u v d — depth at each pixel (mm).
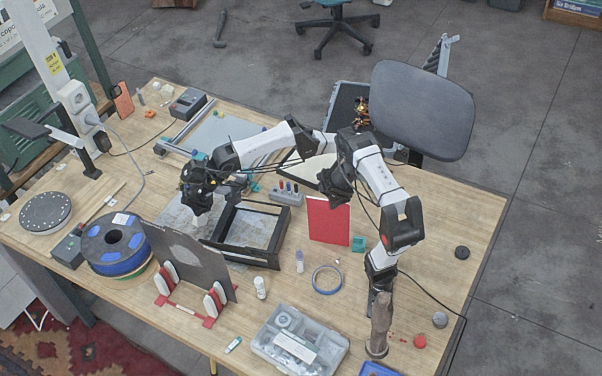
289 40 3741
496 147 2983
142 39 3847
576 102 3180
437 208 1789
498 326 2310
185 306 1606
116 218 1667
